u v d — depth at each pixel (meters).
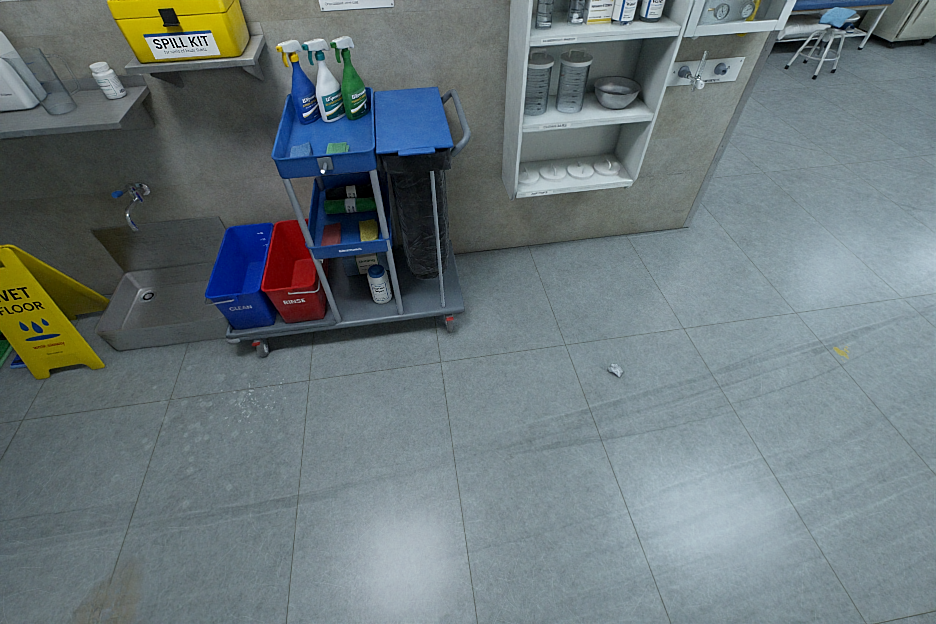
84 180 1.866
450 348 2.075
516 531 1.547
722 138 2.208
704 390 1.907
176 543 1.536
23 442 1.793
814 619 1.368
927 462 1.687
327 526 1.566
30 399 1.925
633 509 1.589
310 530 1.558
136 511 1.609
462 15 1.628
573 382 1.943
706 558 1.483
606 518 1.571
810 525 1.546
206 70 1.631
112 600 1.427
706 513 1.577
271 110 1.772
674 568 1.465
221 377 1.986
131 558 1.507
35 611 1.411
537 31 1.525
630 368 1.987
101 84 1.516
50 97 1.578
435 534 1.544
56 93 1.600
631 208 2.462
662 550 1.501
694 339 2.090
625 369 1.984
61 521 1.590
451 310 2.025
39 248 2.072
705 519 1.564
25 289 1.771
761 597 1.408
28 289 1.774
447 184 2.159
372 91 1.680
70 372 2.015
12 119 1.467
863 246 2.508
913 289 2.283
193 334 2.077
